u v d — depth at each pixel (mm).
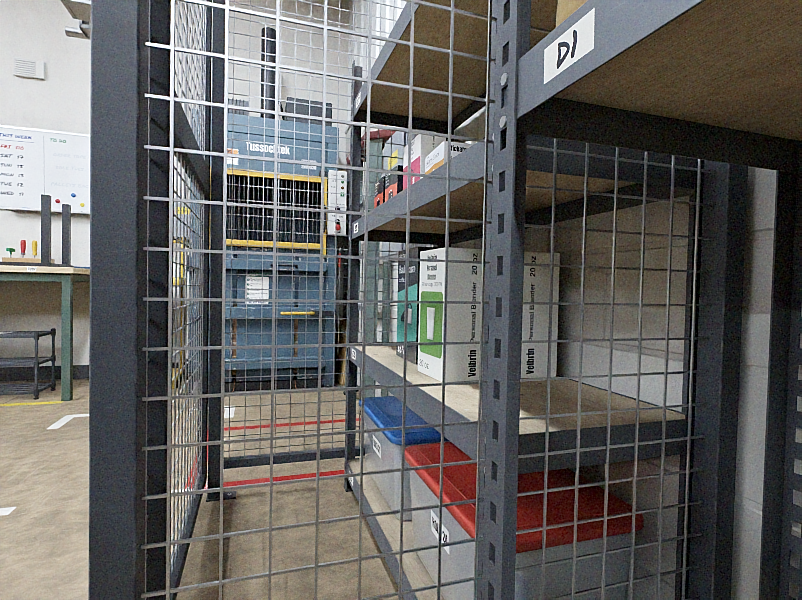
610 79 432
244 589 1053
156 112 554
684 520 668
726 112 505
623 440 672
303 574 1112
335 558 1180
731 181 649
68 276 2644
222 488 466
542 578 590
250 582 1078
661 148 523
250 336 2994
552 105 476
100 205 410
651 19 281
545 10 995
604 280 958
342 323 3649
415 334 1168
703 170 659
